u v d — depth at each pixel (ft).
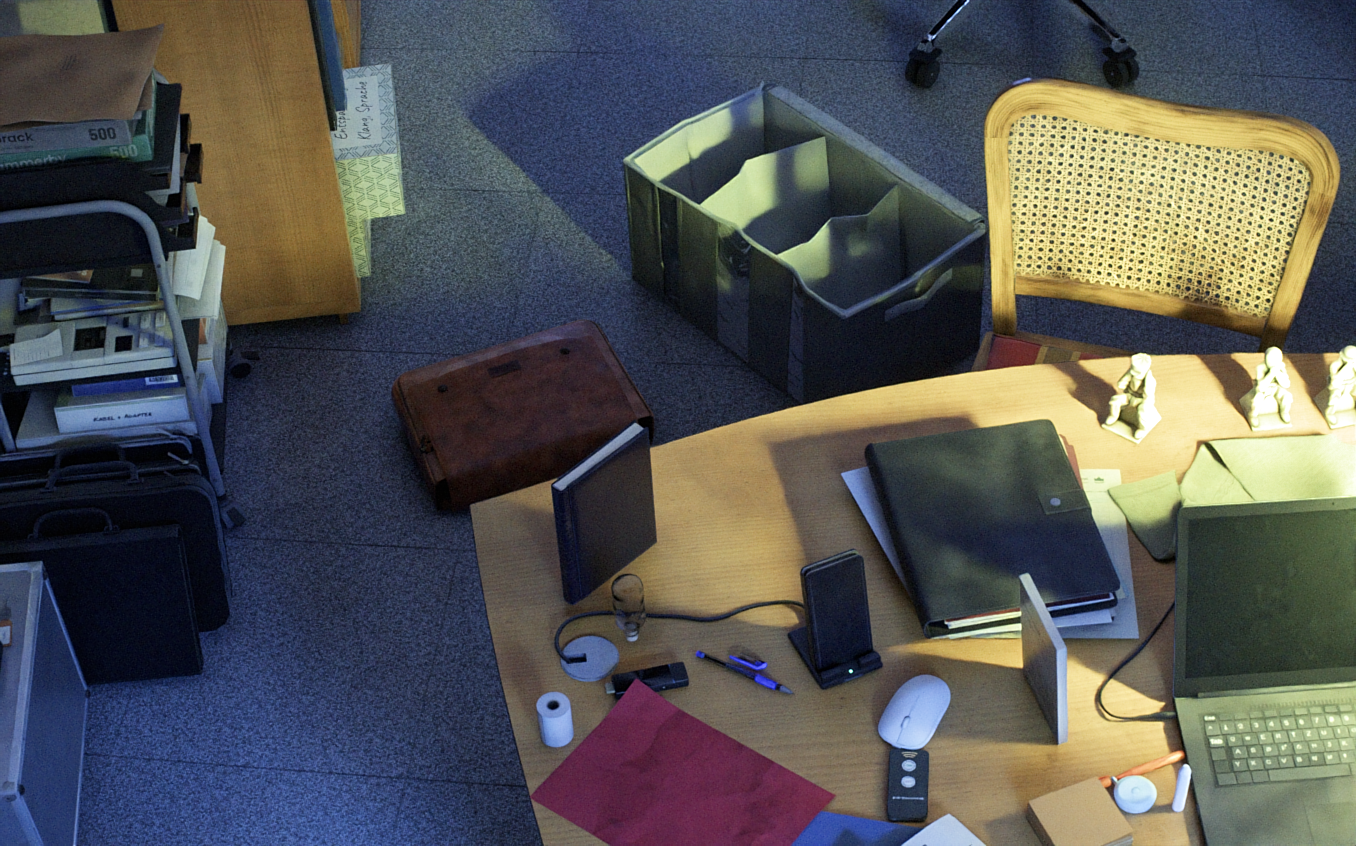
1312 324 14.256
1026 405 10.383
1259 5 16.808
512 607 9.640
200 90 13.186
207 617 12.632
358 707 12.374
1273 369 10.043
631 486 9.499
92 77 11.583
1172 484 9.956
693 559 9.794
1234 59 16.322
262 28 12.940
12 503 12.344
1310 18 16.668
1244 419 10.258
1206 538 8.866
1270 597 8.947
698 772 8.977
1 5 12.540
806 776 8.942
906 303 13.285
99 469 12.587
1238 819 8.626
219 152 13.511
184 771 12.097
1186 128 11.225
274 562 13.170
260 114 13.354
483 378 13.658
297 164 13.638
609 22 16.949
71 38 11.877
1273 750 8.849
